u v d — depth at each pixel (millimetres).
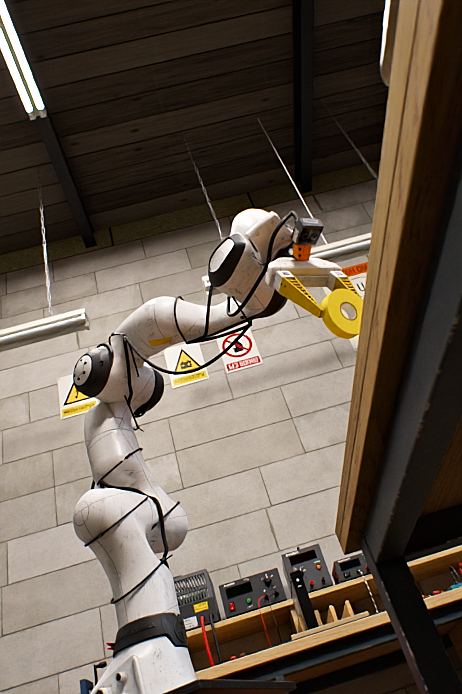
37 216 3680
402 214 318
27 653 2312
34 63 2985
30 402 3072
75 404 3029
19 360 3259
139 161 3571
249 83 3373
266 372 3038
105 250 3762
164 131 3463
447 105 268
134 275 3590
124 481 1184
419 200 310
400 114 289
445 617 1660
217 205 3929
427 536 723
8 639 2351
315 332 3169
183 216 3893
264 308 1160
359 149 3941
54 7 2815
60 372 3176
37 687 2233
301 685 2096
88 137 3367
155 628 959
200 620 2077
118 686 923
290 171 3929
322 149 3860
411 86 271
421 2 244
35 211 3648
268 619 2149
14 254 3827
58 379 3140
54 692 2217
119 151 3484
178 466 2754
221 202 3944
